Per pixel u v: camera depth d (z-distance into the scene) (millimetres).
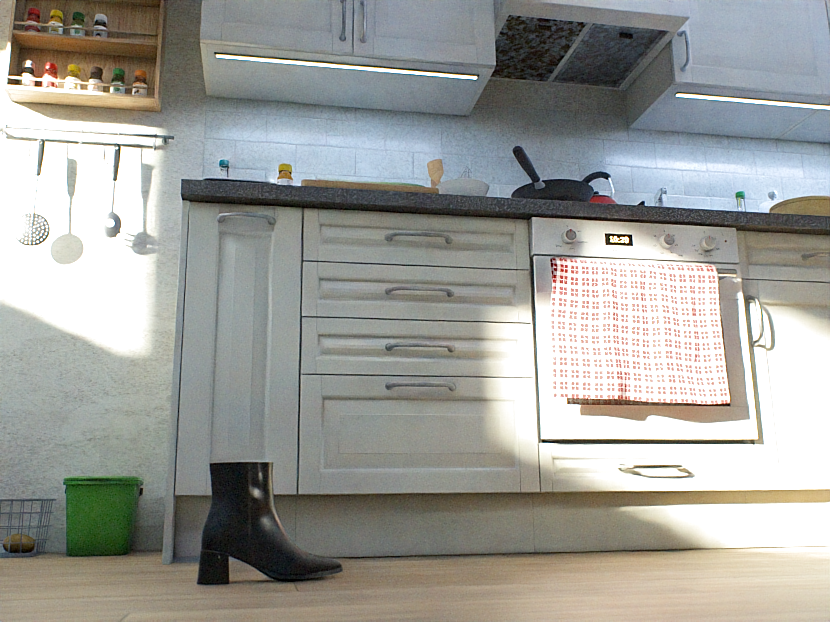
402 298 2091
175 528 1924
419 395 2037
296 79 2620
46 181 2563
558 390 2010
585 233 2195
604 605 1070
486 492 2034
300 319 2054
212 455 1922
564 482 2056
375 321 2059
